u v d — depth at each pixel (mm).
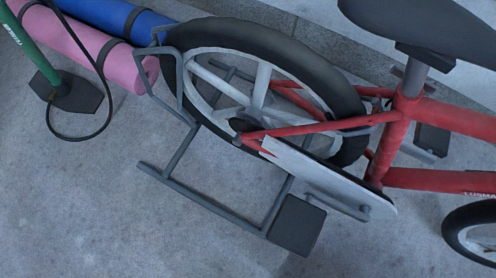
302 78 364
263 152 500
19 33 574
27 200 658
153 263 590
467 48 199
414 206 617
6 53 895
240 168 691
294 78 391
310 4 693
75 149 724
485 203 380
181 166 698
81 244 609
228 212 627
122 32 813
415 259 556
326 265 571
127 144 728
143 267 585
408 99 296
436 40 204
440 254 553
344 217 620
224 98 783
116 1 829
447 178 378
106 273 578
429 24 202
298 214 468
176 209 648
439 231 580
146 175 689
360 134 370
